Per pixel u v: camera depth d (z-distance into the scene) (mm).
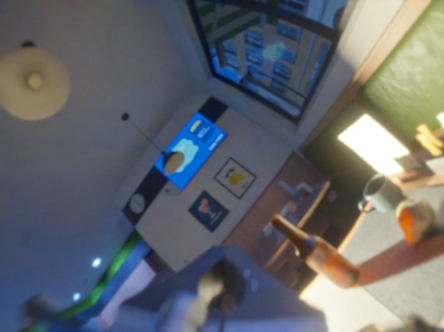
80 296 3081
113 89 1410
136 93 1677
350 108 816
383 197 290
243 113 2187
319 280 384
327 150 1356
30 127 895
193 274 79
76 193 1713
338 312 240
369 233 327
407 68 382
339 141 1124
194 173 2109
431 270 127
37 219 1316
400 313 130
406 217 189
